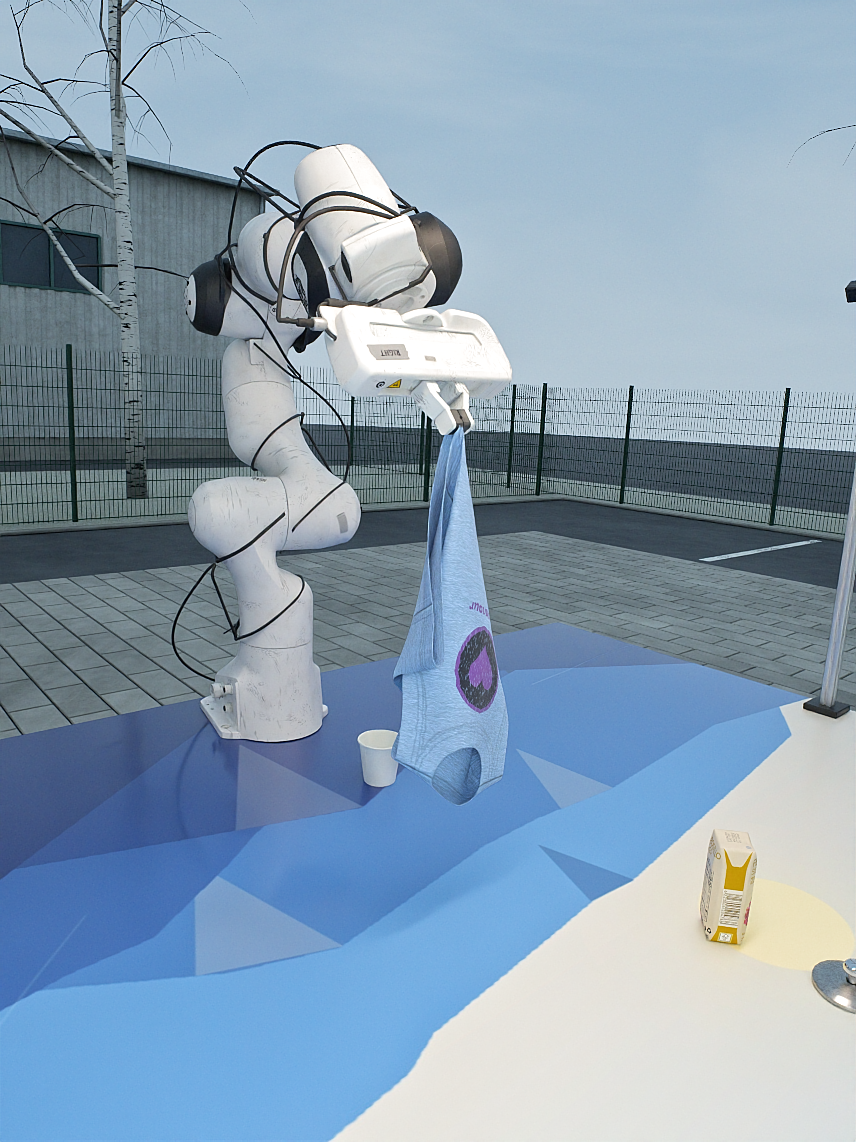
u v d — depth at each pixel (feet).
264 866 2.748
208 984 2.163
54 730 3.778
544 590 20.373
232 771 3.454
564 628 6.044
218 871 2.703
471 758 2.627
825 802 3.383
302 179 2.420
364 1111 1.781
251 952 2.304
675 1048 2.002
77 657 13.505
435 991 2.181
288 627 3.733
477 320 2.478
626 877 2.774
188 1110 1.757
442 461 2.308
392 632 15.932
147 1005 2.071
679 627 17.276
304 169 2.412
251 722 3.778
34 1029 1.961
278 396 3.824
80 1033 1.960
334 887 2.646
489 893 2.651
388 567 22.436
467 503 2.291
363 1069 1.901
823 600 20.619
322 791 3.313
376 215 2.278
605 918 2.538
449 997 2.160
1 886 2.543
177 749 3.644
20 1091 1.774
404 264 2.267
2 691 11.779
